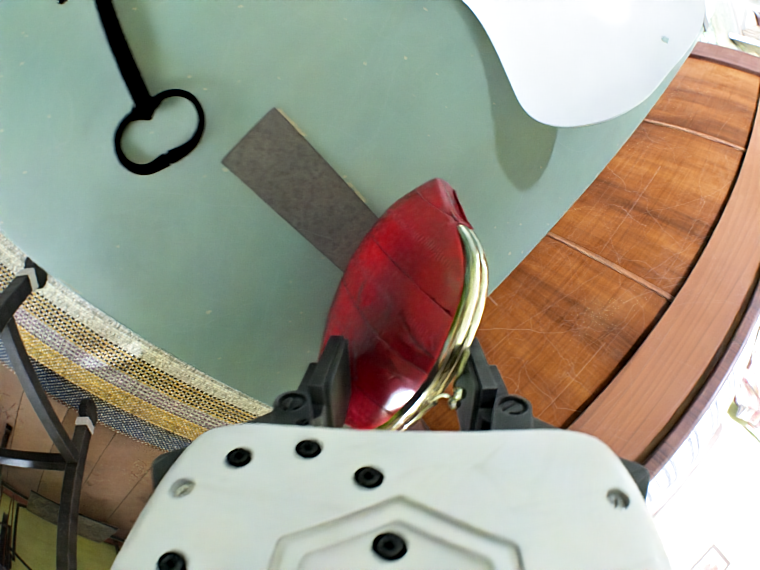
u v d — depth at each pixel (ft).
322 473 0.189
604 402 0.797
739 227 0.706
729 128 0.864
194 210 0.488
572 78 0.489
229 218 0.518
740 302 0.629
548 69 0.501
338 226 0.593
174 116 0.411
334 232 0.596
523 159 0.691
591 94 0.479
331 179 0.549
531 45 0.489
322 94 0.483
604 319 0.953
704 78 1.049
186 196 0.473
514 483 0.175
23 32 0.204
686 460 0.843
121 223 0.445
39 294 1.616
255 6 0.376
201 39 0.371
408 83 0.524
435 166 0.620
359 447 0.212
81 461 1.626
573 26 0.440
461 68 0.542
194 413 2.579
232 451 0.203
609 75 0.449
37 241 0.383
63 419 2.068
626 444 0.695
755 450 3.125
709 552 2.705
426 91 0.542
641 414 0.709
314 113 0.493
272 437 0.220
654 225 0.981
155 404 2.386
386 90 0.517
